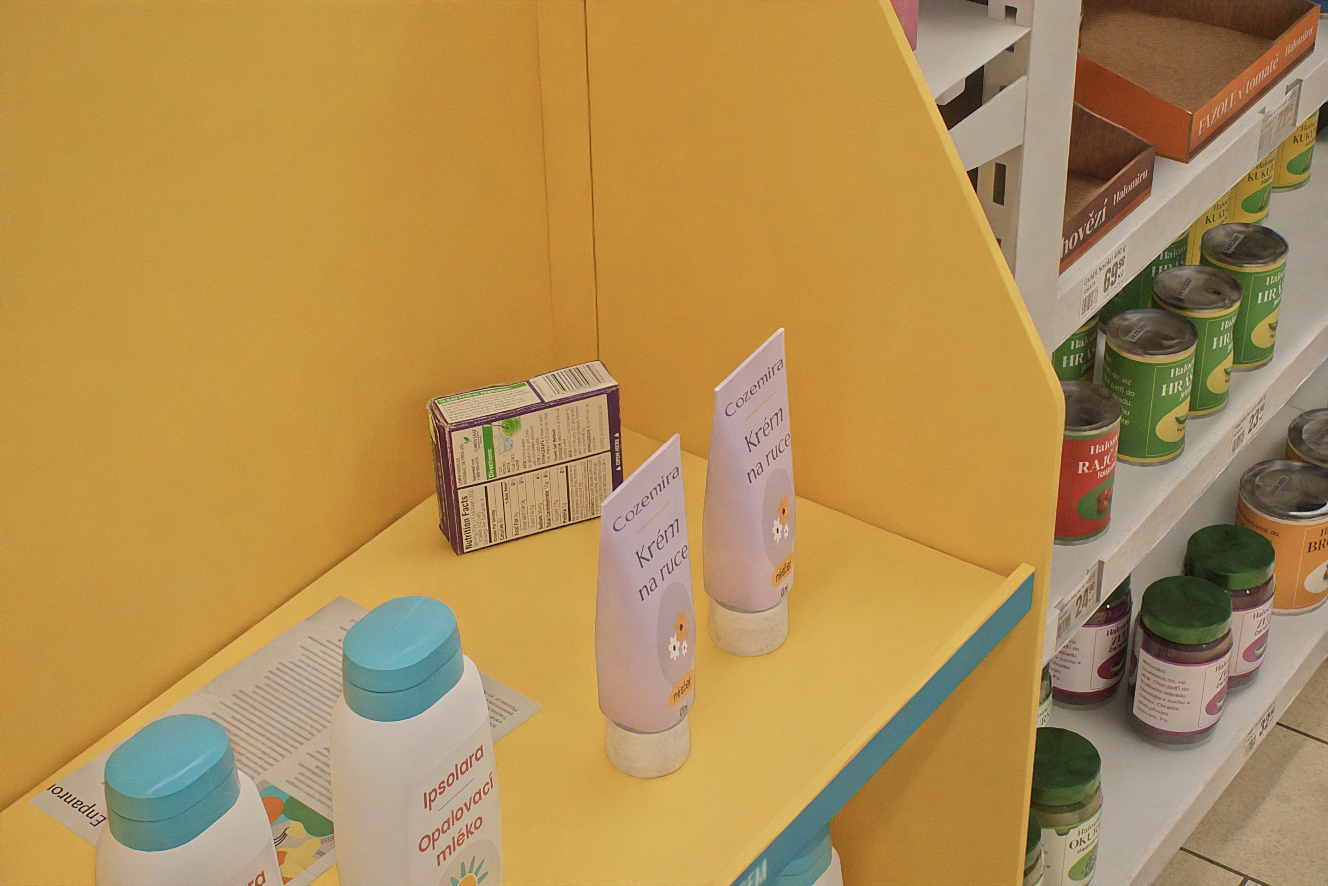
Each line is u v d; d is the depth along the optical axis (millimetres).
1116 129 1774
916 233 1051
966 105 1441
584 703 1043
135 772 758
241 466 1054
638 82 1106
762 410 1013
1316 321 2207
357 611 1099
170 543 1031
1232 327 2046
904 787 1225
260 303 1029
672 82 1094
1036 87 1398
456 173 1113
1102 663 2216
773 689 1049
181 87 949
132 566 1016
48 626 985
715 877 938
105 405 971
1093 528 1928
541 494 1132
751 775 1004
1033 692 1140
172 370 997
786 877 1183
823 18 1026
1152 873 2097
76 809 993
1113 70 1829
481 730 847
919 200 1041
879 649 1070
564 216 1177
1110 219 1736
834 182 1065
